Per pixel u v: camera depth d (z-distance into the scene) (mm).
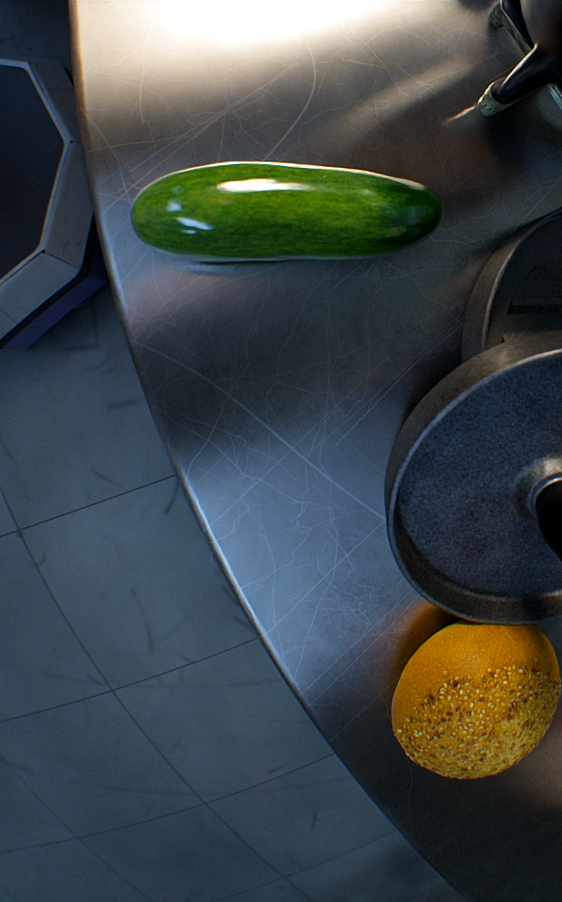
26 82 515
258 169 128
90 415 737
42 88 530
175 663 749
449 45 189
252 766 778
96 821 567
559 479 158
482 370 140
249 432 147
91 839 544
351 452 162
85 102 125
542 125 208
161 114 138
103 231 129
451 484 157
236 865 694
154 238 117
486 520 164
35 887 413
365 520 162
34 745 553
